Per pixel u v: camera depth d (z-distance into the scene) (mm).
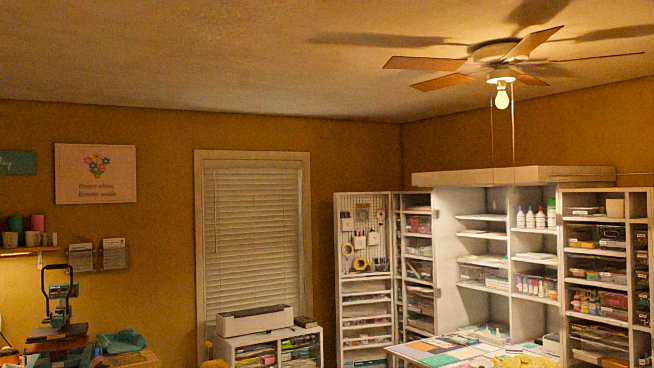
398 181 4932
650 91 3014
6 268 3276
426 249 3889
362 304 4230
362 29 2019
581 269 2874
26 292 3330
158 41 2120
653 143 3003
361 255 4213
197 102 3569
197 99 3454
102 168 3560
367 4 1747
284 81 2945
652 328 2481
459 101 3768
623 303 2628
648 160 3028
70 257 3437
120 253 3600
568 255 2900
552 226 3186
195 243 3890
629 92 3116
